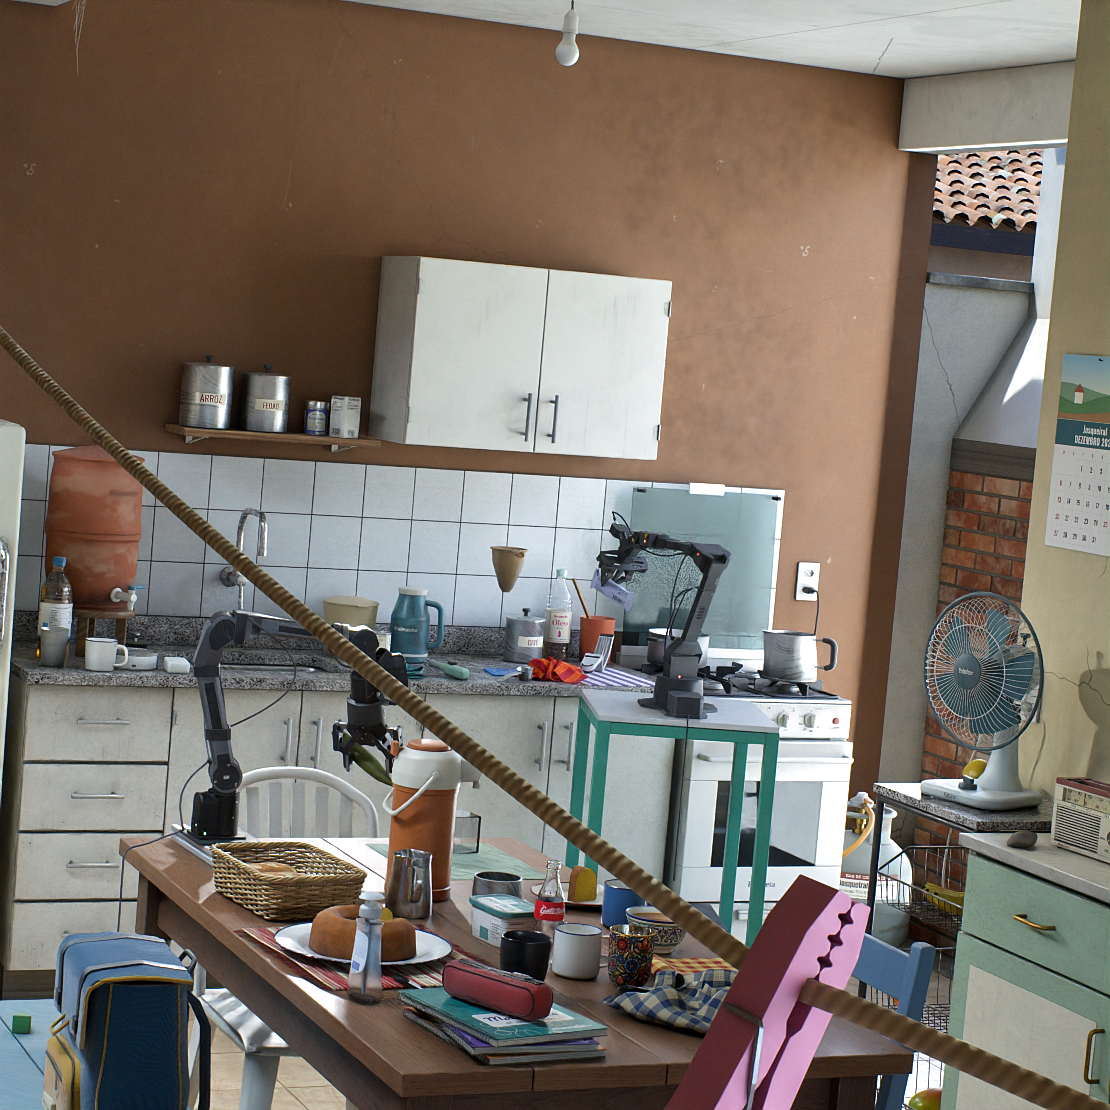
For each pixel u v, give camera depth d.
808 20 6.841
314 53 7.242
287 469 7.333
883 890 7.771
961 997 5.439
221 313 7.214
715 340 7.848
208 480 7.243
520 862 5.198
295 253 7.282
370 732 5.080
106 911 6.681
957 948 5.461
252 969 4.477
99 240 7.054
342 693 6.880
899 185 8.049
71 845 6.625
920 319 8.132
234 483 7.274
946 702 5.795
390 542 7.483
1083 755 5.766
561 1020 3.866
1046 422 5.952
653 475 7.812
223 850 4.732
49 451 7.055
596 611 7.775
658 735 6.634
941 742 8.202
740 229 7.842
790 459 7.997
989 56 7.280
